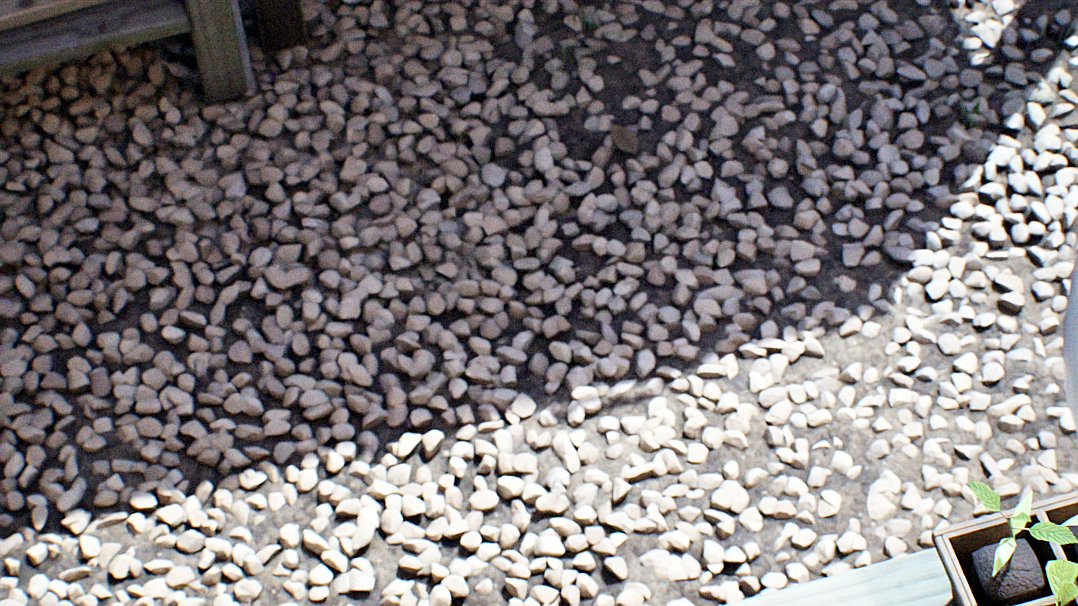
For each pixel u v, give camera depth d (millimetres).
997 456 2316
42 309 2462
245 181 2561
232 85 2598
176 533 2313
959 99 2575
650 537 2288
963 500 2291
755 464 2325
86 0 2520
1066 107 2559
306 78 2626
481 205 2530
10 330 2455
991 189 2493
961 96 2577
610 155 2552
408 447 2348
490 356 2411
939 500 2292
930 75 2582
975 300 2424
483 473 2339
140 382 2418
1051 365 2373
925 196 2505
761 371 2383
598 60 2623
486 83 2629
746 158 2545
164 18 2515
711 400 2364
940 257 2452
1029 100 2570
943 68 2587
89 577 2290
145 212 2546
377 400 2387
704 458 2333
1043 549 1313
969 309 2408
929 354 2387
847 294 2432
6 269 2517
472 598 2264
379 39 2674
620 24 2650
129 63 2648
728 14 2652
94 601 2271
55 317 2465
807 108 2566
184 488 2338
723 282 2448
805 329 2411
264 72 2654
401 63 2638
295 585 2272
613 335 2415
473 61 2632
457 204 2522
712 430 2343
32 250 2525
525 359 2409
